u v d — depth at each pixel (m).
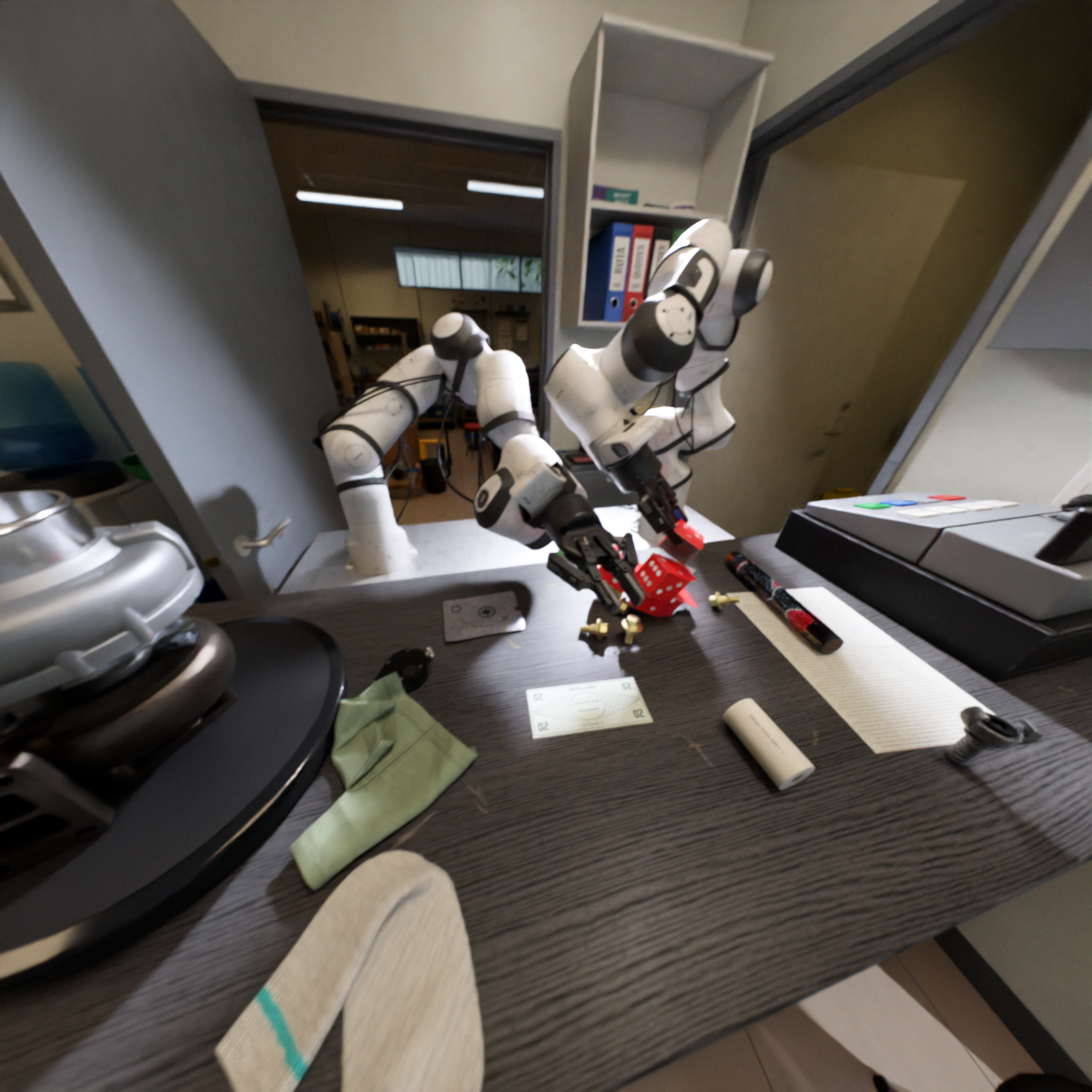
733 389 1.699
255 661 0.432
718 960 0.258
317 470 1.190
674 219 1.231
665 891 0.290
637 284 1.266
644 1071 0.218
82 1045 0.223
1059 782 0.369
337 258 5.151
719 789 0.358
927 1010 0.821
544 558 0.956
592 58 0.981
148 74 0.634
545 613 0.589
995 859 0.312
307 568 0.897
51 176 0.461
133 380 0.550
